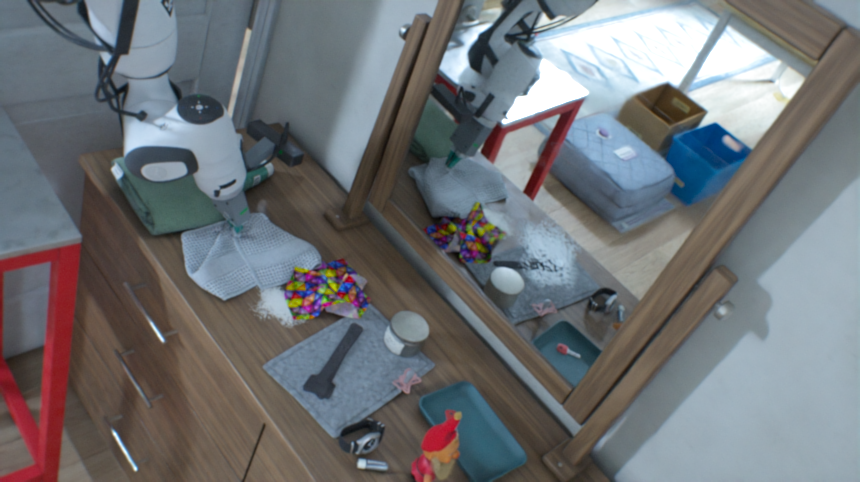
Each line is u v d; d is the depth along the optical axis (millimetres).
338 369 1365
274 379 1307
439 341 1512
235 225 1431
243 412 1328
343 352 1391
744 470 1232
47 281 2020
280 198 1661
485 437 1370
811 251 1076
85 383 1893
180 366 1469
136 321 1569
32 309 2037
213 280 1398
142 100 1260
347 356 1395
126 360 1660
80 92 1681
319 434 1258
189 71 1856
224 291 1396
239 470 1395
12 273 1904
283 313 1422
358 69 1655
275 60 1859
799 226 1080
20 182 1383
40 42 1535
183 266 1422
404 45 1425
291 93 1846
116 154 1581
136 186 1473
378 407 1335
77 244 1347
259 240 1520
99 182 1509
